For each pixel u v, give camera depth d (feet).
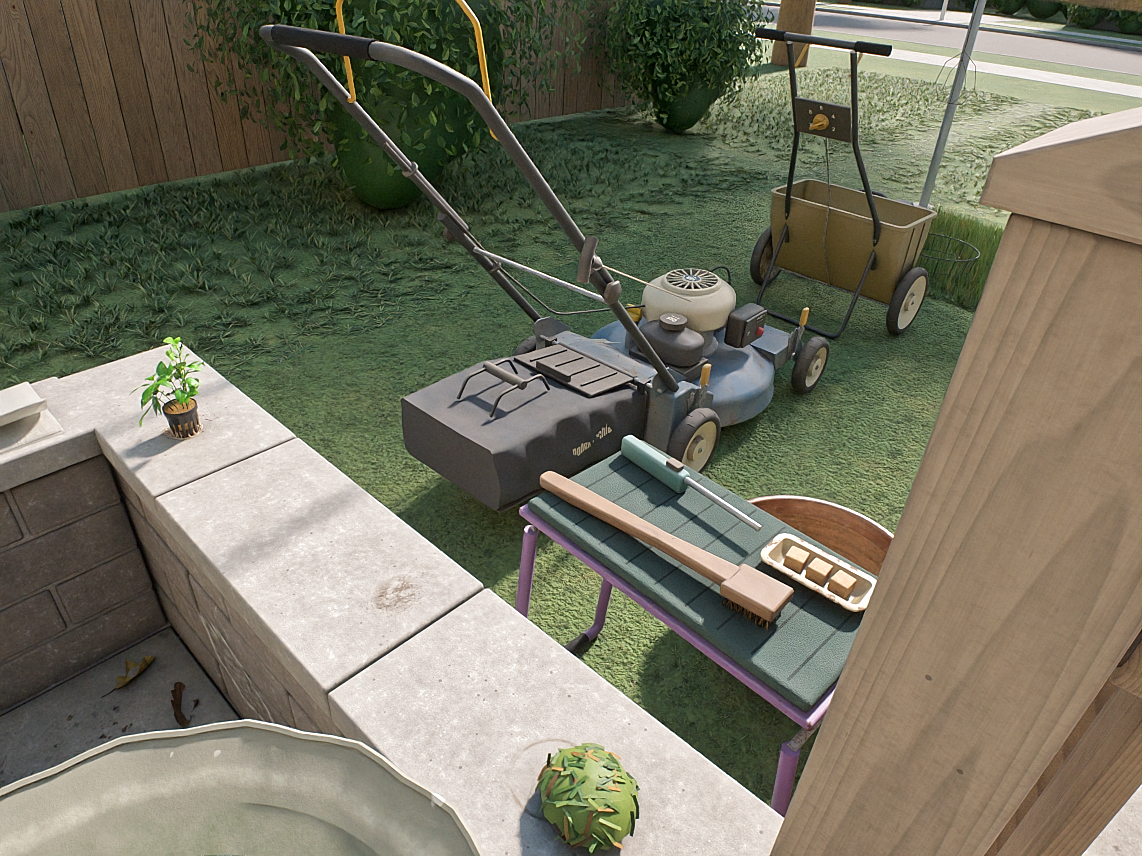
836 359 8.052
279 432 3.799
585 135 16.925
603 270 4.409
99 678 4.242
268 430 3.809
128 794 1.739
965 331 8.853
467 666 2.633
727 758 4.018
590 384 5.565
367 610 2.829
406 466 6.101
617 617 4.842
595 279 4.395
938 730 1.076
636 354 6.466
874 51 6.319
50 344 7.555
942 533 0.958
